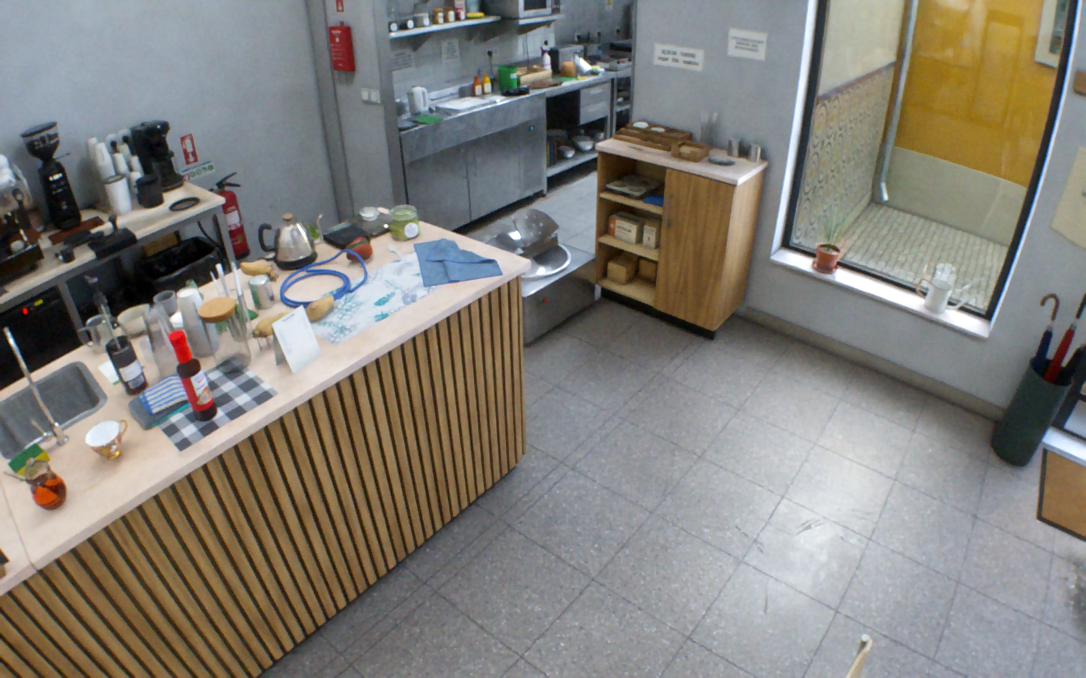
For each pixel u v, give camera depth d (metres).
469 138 4.167
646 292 3.601
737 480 2.556
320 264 2.088
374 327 1.759
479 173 4.381
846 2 2.863
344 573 1.956
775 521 2.365
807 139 2.998
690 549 2.281
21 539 1.117
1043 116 3.789
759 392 3.023
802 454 2.660
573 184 5.376
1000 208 4.358
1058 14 3.299
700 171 2.905
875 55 3.740
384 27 3.284
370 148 3.803
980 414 2.802
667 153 3.104
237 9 3.215
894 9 3.862
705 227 3.030
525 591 2.160
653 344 3.381
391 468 1.956
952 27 3.975
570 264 3.467
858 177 4.430
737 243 3.105
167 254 3.075
